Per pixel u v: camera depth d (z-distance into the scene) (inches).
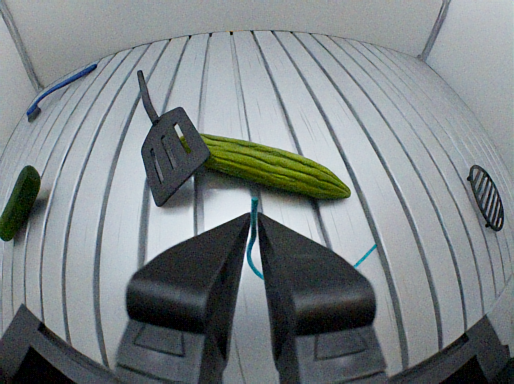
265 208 7.37
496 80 9.79
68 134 8.86
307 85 12.30
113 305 4.92
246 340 4.98
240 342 4.93
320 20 17.30
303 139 9.33
